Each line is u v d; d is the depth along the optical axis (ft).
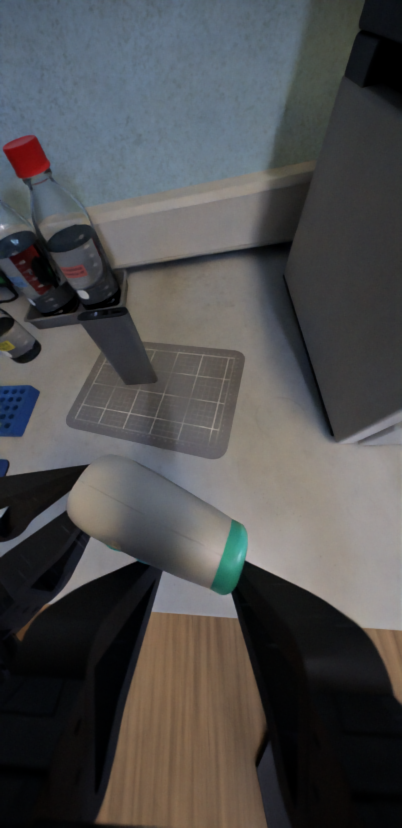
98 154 1.194
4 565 0.304
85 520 0.276
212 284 1.489
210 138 1.141
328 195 0.847
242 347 1.215
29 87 1.004
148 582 0.301
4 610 0.287
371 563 0.735
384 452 0.876
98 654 0.170
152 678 1.100
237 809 0.894
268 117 1.079
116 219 1.335
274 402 1.042
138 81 0.989
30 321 1.460
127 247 1.480
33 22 0.869
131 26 0.876
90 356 1.368
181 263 1.651
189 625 1.167
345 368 0.794
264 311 1.308
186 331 1.335
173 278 1.585
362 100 0.653
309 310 1.045
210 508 0.280
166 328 1.372
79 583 0.840
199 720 1.015
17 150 0.860
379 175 0.605
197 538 0.239
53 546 0.343
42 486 0.443
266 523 0.832
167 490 0.284
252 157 1.202
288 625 0.172
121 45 0.912
